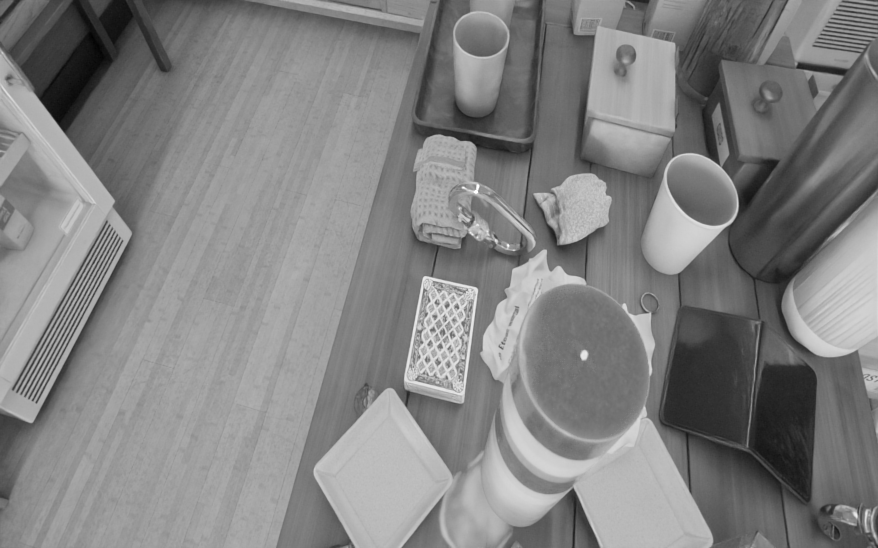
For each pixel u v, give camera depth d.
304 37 1.741
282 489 1.086
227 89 1.626
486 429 0.406
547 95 0.575
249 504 1.073
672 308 0.455
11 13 1.156
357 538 0.355
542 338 0.222
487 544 0.370
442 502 0.382
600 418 0.206
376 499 0.378
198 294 1.295
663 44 0.525
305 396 1.177
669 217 0.426
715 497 0.385
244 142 1.526
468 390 0.421
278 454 1.119
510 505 0.332
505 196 0.510
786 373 0.409
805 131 0.390
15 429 1.141
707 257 0.480
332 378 0.425
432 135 0.537
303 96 1.613
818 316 0.406
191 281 1.312
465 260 0.477
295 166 1.485
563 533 0.373
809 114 0.481
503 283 0.466
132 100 1.603
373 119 1.570
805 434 0.398
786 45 0.615
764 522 0.377
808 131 0.385
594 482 0.384
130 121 1.563
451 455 0.397
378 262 0.476
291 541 0.370
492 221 0.497
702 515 0.379
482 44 0.542
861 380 0.427
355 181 1.461
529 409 0.217
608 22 0.607
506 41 0.505
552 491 0.275
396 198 0.509
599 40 0.527
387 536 0.367
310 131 1.547
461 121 0.549
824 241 0.416
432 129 0.527
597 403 0.209
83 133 1.540
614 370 0.216
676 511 0.374
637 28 0.628
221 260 1.340
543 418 0.208
